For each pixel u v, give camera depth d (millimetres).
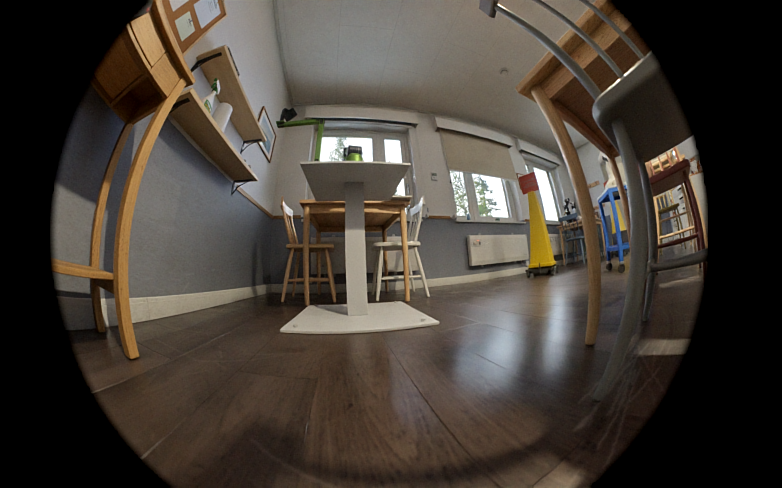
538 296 899
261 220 1850
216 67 575
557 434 83
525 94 406
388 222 1935
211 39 465
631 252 118
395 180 1072
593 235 277
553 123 341
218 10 332
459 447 135
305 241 1324
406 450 146
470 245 2454
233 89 781
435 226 2519
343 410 240
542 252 1815
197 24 277
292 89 2193
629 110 82
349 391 302
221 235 1102
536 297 888
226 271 1145
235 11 479
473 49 1569
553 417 117
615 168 460
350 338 631
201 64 477
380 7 1124
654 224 144
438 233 2508
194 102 471
